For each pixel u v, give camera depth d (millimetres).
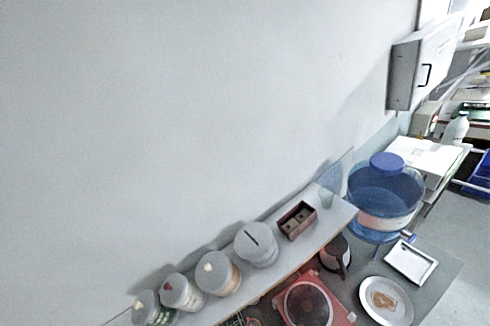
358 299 544
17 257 295
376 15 455
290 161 552
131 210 385
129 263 446
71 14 198
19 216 270
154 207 410
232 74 357
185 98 338
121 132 308
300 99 466
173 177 401
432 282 468
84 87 248
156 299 399
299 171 595
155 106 319
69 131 263
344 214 474
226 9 290
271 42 359
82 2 198
